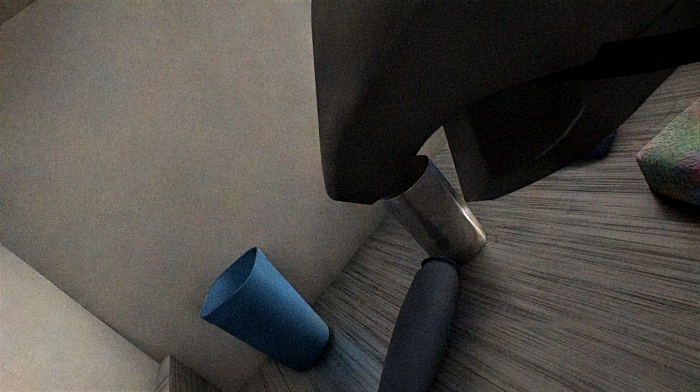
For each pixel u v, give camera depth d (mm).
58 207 320
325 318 368
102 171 333
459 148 154
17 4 268
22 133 306
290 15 396
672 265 174
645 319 166
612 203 227
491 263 268
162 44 348
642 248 192
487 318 235
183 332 367
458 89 81
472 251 282
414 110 86
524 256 250
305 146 409
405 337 228
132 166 344
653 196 208
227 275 346
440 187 268
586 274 206
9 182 304
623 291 183
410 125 90
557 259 228
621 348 165
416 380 211
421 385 211
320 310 386
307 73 407
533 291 224
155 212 353
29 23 304
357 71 79
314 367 322
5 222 304
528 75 78
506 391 190
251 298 289
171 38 351
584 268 210
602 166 255
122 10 332
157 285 356
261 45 386
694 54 73
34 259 313
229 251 383
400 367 217
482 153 132
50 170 316
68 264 324
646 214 204
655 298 169
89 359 269
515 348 205
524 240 261
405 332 230
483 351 219
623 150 250
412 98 82
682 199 191
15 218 306
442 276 250
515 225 278
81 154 326
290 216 406
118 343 327
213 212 375
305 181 411
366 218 441
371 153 102
